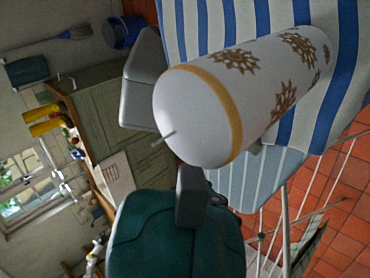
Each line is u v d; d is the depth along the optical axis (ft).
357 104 0.783
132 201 0.413
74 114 4.597
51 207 7.357
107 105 5.193
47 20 5.054
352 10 0.645
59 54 5.587
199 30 1.185
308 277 5.589
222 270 0.351
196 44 1.248
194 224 0.335
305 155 1.060
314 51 0.624
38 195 6.956
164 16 1.320
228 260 0.385
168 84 0.421
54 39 5.219
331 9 0.696
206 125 0.387
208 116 0.378
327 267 4.896
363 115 3.044
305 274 5.633
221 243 0.383
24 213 6.778
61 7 5.164
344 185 3.759
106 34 6.040
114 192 6.207
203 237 0.346
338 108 0.829
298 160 1.099
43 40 5.026
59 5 5.111
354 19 0.654
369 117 2.987
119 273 0.355
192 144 0.428
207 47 1.200
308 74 0.583
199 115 0.386
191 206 0.326
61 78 5.482
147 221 0.379
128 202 0.416
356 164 3.435
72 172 7.118
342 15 0.679
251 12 0.926
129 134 5.985
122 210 0.413
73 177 6.946
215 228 0.375
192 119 0.396
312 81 0.629
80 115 4.769
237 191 1.601
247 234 6.903
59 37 5.259
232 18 1.008
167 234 0.342
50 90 5.217
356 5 0.626
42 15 4.925
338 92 0.806
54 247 7.570
